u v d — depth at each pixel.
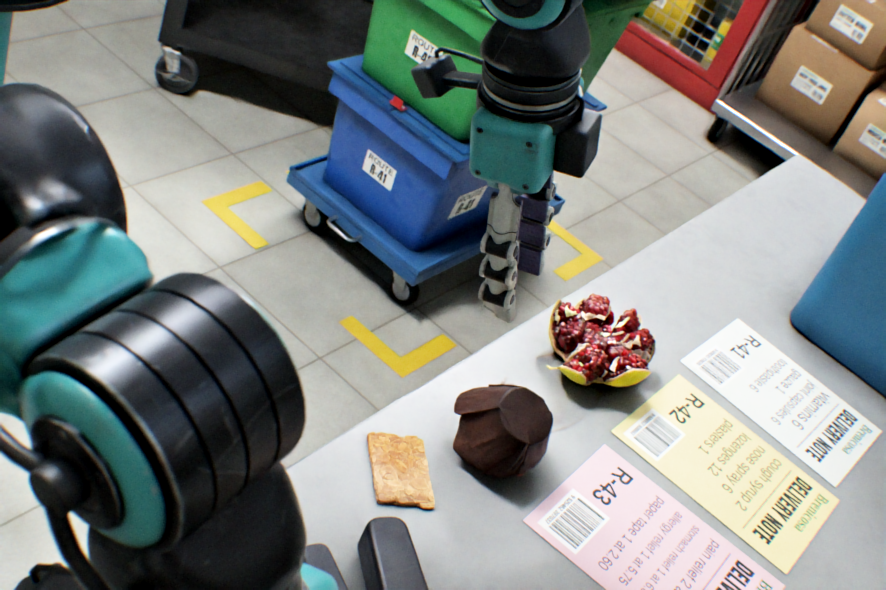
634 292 1.248
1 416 1.922
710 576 0.942
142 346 0.296
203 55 3.126
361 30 3.141
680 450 1.060
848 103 3.675
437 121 2.316
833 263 1.252
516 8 0.633
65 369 0.293
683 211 3.386
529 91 0.677
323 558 0.781
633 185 3.403
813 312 1.282
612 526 0.950
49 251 0.320
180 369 0.296
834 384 1.246
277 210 2.677
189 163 2.702
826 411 1.197
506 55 0.665
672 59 4.092
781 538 1.011
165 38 2.808
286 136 2.945
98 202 0.350
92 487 0.294
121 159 2.620
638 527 0.960
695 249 1.372
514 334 1.113
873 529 1.068
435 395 1.004
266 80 3.136
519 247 0.769
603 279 1.247
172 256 2.415
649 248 1.335
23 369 0.312
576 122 0.707
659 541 0.955
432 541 0.871
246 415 0.306
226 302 0.316
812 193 1.626
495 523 0.908
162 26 2.788
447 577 0.848
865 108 3.631
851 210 1.630
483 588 0.851
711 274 1.339
